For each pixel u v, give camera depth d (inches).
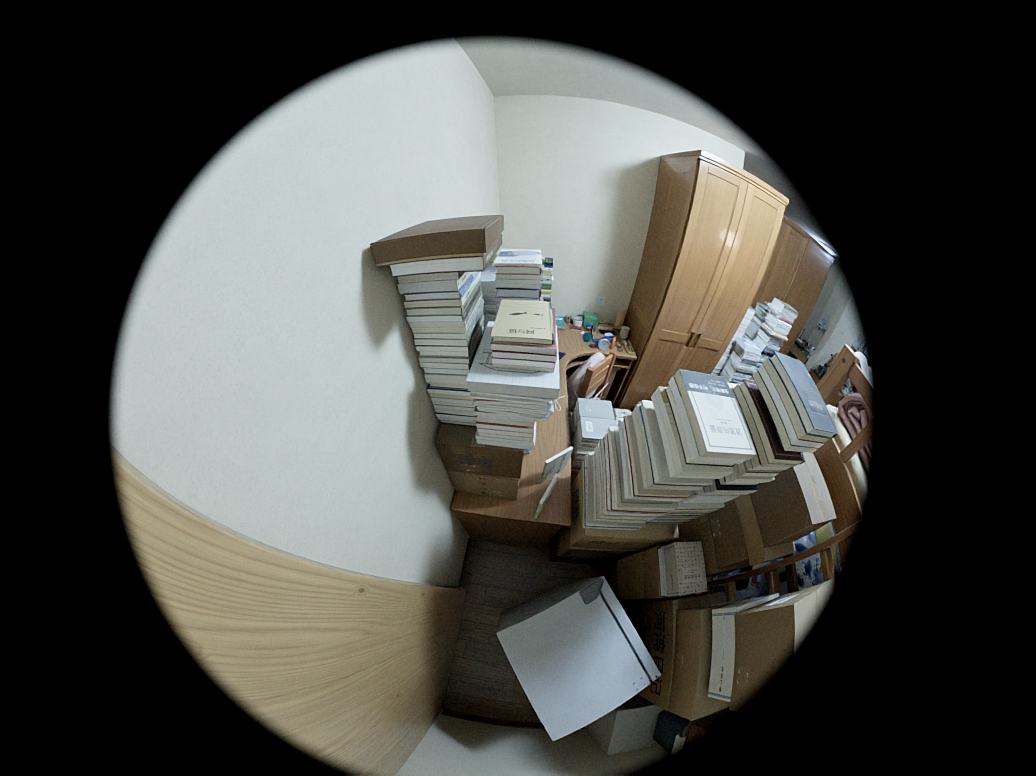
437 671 32.13
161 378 3.82
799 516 12.42
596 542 37.11
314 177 7.73
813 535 32.67
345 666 10.66
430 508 32.97
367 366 17.00
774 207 20.90
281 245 7.81
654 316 57.11
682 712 12.33
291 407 10.66
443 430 31.92
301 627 8.19
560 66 15.70
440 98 14.57
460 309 19.73
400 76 7.77
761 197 21.31
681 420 17.12
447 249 13.64
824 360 60.99
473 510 41.64
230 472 7.15
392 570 22.29
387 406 20.45
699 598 25.84
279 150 4.84
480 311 25.81
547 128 38.27
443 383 27.01
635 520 30.17
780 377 12.41
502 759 18.06
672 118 24.57
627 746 16.46
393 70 6.67
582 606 27.35
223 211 4.15
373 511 19.09
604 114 31.02
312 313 11.08
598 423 47.89
